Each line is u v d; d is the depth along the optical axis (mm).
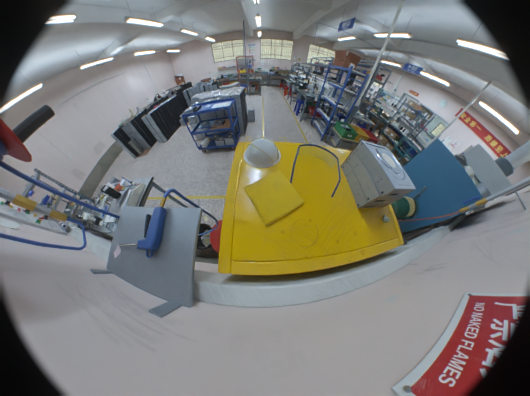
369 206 261
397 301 77
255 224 244
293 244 225
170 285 143
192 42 2386
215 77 4632
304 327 99
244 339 81
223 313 136
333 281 186
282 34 2567
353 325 76
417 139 1345
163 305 107
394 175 174
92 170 1374
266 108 3053
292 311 146
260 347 69
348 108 1524
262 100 3526
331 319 103
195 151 1986
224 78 4481
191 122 1758
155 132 1934
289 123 2545
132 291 106
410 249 197
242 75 4485
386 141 2190
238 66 4213
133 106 2283
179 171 1737
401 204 381
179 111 2429
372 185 211
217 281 202
